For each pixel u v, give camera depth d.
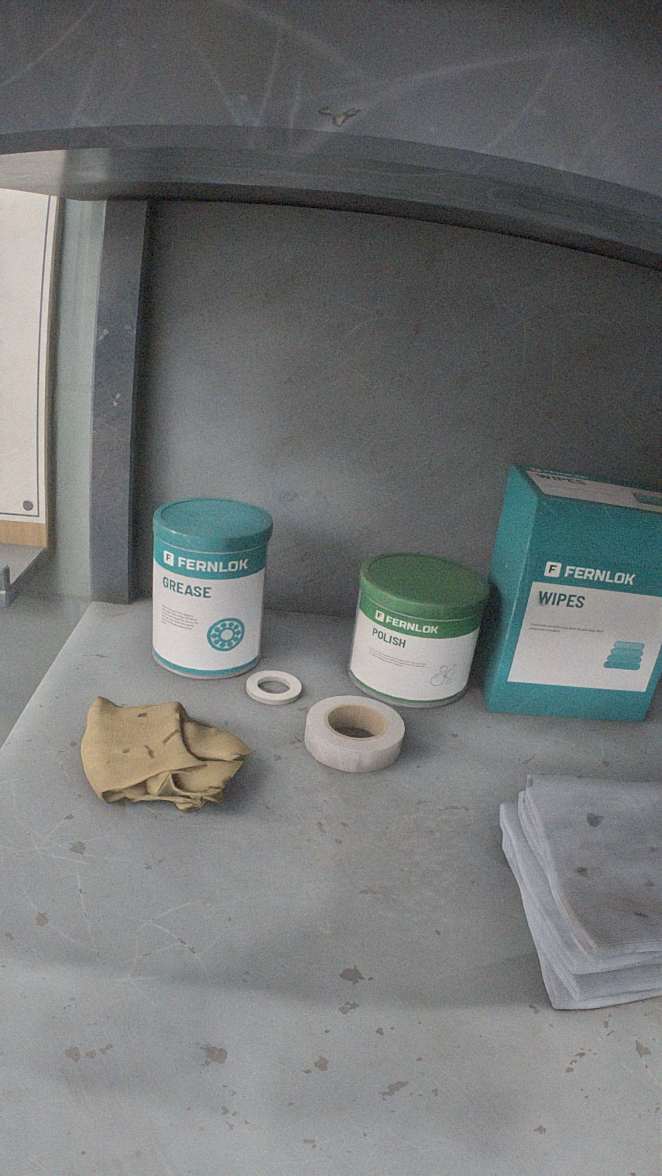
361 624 0.582
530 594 0.536
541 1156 0.245
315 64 0.053
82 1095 0.259
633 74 0.051
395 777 0.499
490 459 0.638
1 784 0.442
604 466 0.635
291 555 0.684
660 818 0.398
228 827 0.438
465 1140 0.256
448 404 0.618
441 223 0.550
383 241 0.559
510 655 0.559
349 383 0.613
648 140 0.054
